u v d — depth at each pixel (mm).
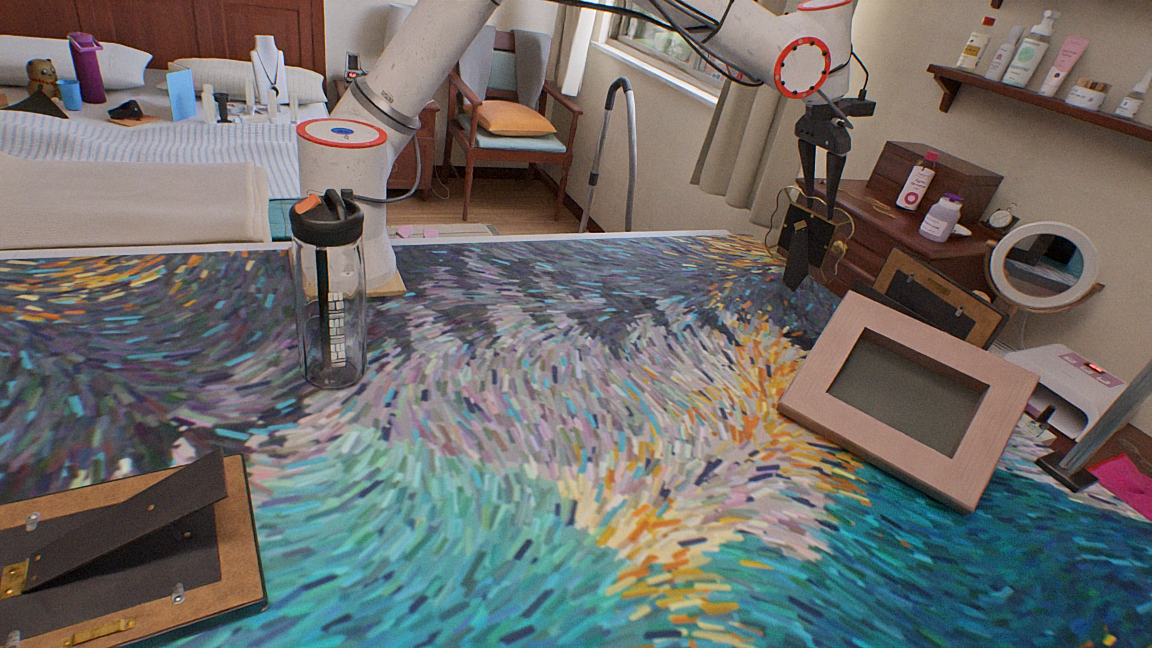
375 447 642
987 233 1446
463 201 3514
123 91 2452
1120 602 656
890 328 809
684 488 678
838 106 963
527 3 3388
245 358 719
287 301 832
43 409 598
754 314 1065
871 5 1778
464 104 3380
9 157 1683
